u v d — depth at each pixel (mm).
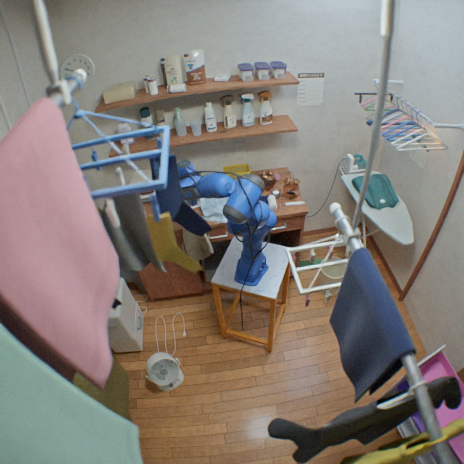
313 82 1932
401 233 1817
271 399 1888
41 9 376
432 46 1382
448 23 1186
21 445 215
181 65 1765
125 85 1686
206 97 1936
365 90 1995
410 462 1392
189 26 1598
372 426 801
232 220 1248
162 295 2447
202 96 1928
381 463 511
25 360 282
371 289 743
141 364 2131
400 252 2305
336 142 2283
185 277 2324
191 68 1682
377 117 618
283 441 1664
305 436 681
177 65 1665
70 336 398
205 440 1708
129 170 2231
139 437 1722
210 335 2282
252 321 2342
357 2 1530
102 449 386
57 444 275
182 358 2157
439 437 443
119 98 1681
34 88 1463
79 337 421
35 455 227
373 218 1935
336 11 1583
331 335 2187
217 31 1642
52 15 1357
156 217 664
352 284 853
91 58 1626
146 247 900
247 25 1633
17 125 357
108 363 507
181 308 2473
